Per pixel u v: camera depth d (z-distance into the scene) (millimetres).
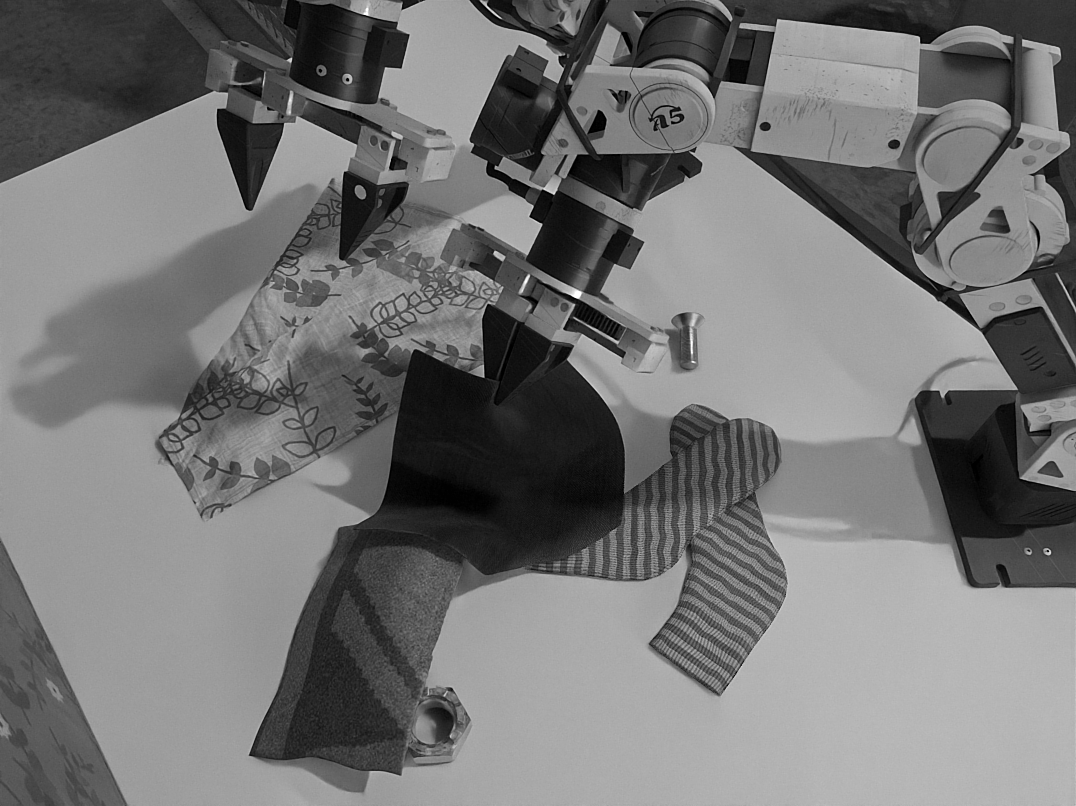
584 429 655
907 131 425
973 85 428
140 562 665
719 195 886
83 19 2434
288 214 871
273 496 696
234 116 524
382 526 615
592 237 522
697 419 727
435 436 629
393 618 590
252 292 814
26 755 472
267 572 661
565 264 526
